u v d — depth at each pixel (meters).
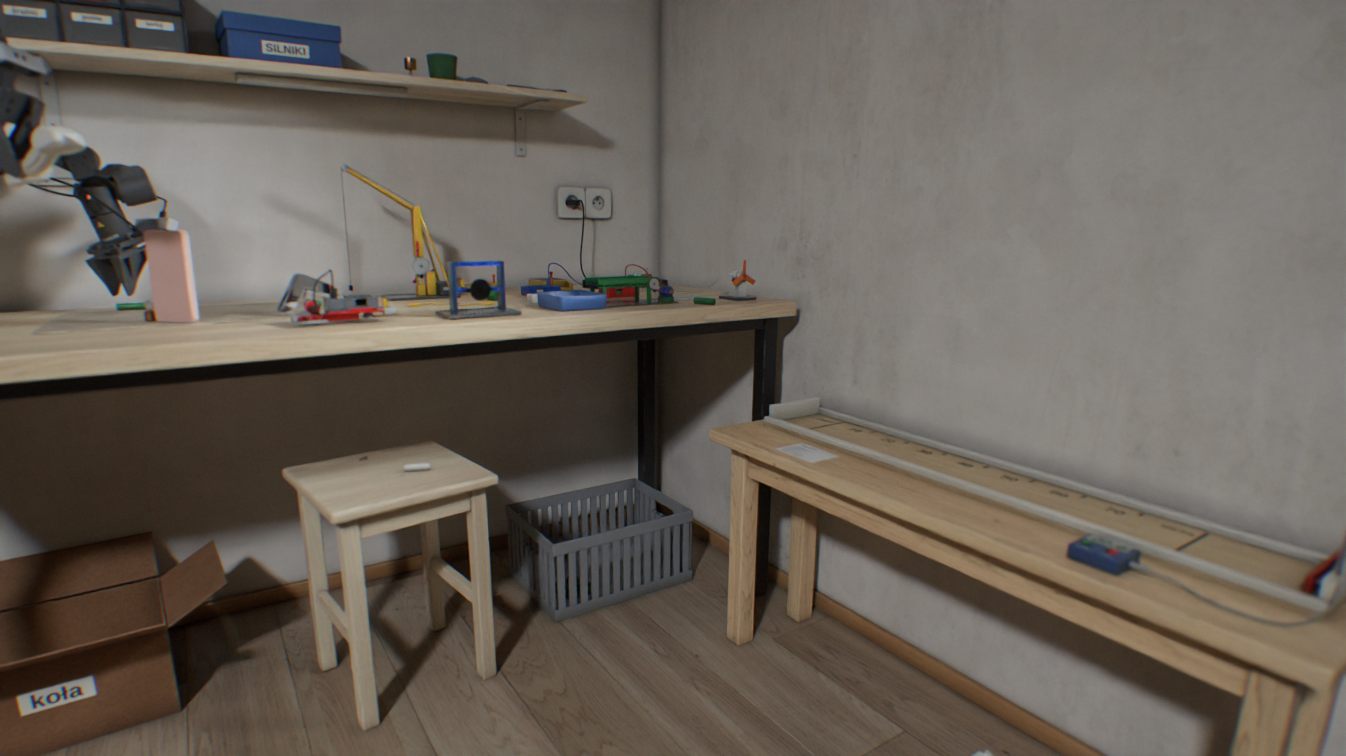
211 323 1.259
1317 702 0.908
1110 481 1.199
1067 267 1.218
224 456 1.703
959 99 1.347
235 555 1.756
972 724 1.395
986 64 1.294
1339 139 0.902
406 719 1.396
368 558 1.939
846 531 1.727
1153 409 1.130
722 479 2.123
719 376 2.077
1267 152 0.968
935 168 1.409
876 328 1.580
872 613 1.687
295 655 1.597
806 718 1.413
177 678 1.504
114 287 1.413
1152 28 1.065
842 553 1.747
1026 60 1.232
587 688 1.500
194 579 1.486
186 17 1.505
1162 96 1.066
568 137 2.028
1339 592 0.782
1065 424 1.253
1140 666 1.190
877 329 1.578
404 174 1.808
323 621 1.521
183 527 1.682
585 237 2.115
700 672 1.559
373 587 1.904
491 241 1.964
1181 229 1.068
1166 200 1.080
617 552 1.813
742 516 1.588
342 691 1.476
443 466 1.482
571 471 2.237
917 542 1.209
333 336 1.172
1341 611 0.837
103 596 1.501
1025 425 1.316
